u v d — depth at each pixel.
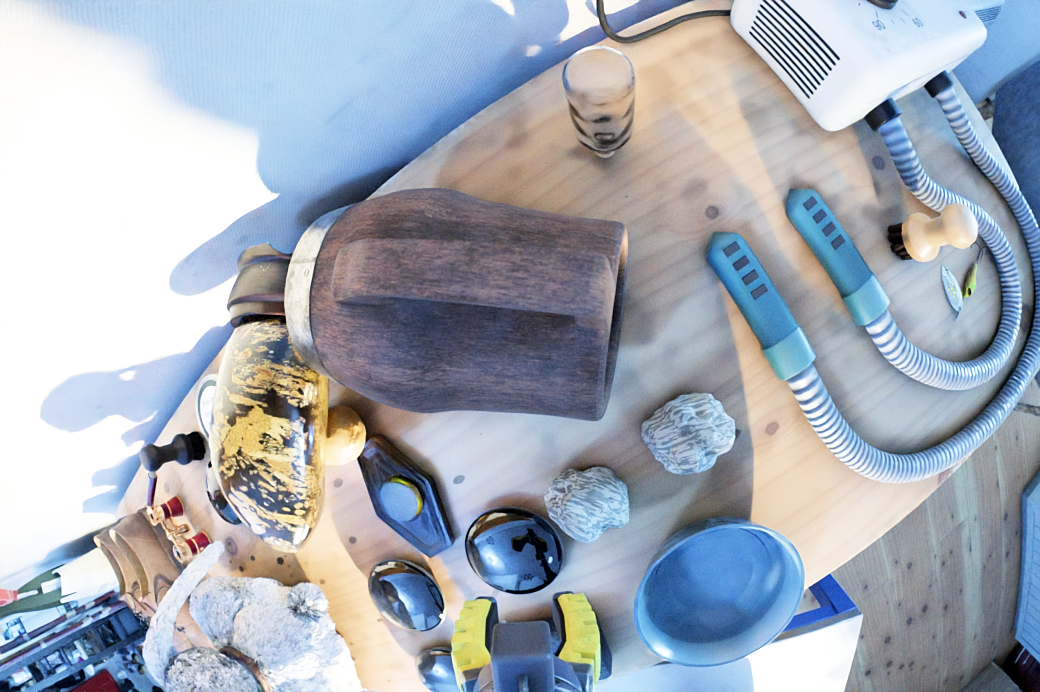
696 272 0.267
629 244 0.275
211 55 0.124
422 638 0.343
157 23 0.083
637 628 0.245
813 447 0.260
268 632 0.277
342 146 0.261
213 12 0.102
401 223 0.177
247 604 0.303
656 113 0.260
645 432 0.259
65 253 0.138
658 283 0.274
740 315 0.264
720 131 0.252
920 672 0.846
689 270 0.268
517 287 0.133
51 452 0.249
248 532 0.379
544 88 0.274
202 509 0.397
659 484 0.286
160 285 0.242
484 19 0.212
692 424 0.237
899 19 0.119
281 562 0.372
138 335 0.264
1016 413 0.723
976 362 0.204
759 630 0.241
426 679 0.325
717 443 0.229
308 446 0.245
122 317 0.230
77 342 0.200
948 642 0.813
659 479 0.286
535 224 0.185
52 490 0.291
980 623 0.767
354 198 0.332
